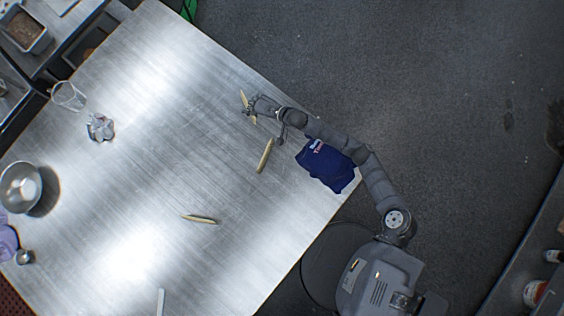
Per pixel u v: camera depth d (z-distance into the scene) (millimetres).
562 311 1339
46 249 1473
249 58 2599
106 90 1638
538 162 2397
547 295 1493
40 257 1465
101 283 1440
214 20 2677
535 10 2689
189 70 1653
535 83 2537
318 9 2686
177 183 1535
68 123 1604
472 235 2293
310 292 1988
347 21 2660
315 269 2016
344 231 2062
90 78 1654
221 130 1585
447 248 2278
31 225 1497
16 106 1590
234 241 1477
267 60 2594
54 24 1686
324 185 1525
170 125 1594
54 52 1652
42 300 1421
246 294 1429
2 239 1475
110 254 1468
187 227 1492
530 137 2440
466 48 2604
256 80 1636
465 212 2329
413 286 1084
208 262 1459
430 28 2643
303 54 2601
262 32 2646
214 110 1606
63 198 1524
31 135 1594
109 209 1512
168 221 1499
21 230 1492
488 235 2290
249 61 2594
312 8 2689
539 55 2592
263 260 1459
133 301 1424
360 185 2382
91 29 2339
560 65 2572
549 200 2079
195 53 1672
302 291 2235
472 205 2339
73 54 2302
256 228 1488
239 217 1499
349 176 1507
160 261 1461
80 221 1501
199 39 1689
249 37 2638
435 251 2276
